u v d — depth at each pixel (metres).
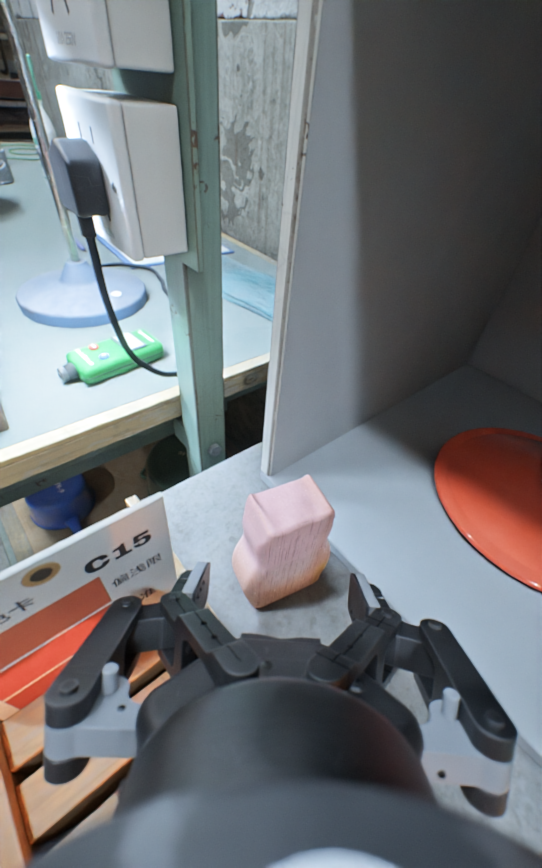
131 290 0.598
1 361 0.473
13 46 0.408
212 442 0.484
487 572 0.306
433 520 0.339
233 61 0.708
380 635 0.139
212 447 0.483
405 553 0.312
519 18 0.226
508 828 0.208
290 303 0.241
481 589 0.295
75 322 0.539
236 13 0.665
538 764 0.228
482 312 0.466
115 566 0.166
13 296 0.597
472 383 0.507
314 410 0.340
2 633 0.145
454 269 0.356
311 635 0.272
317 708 0.078
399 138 0.220
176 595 0.163
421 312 0.363
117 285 0.594
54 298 0.549
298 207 0.204
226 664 0.115
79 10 0.194
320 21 0.158
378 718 0.084
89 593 0.166
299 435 0.349
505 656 0.261
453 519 0.330
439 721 0.118
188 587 0.176
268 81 0.666
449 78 0.218
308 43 0.161
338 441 0.403
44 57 1.339
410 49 0.191
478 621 0.277
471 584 0.298
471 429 0.420
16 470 0.376
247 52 0.676
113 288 0.585
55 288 0.562
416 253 0.300
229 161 0.823
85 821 0.166
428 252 0.310
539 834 0.208
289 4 0.586
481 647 0.264
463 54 0.215
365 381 0.372
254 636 0.144
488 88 0.244
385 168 0.227
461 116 0.243
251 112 0.723
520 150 0.310
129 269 0.711
